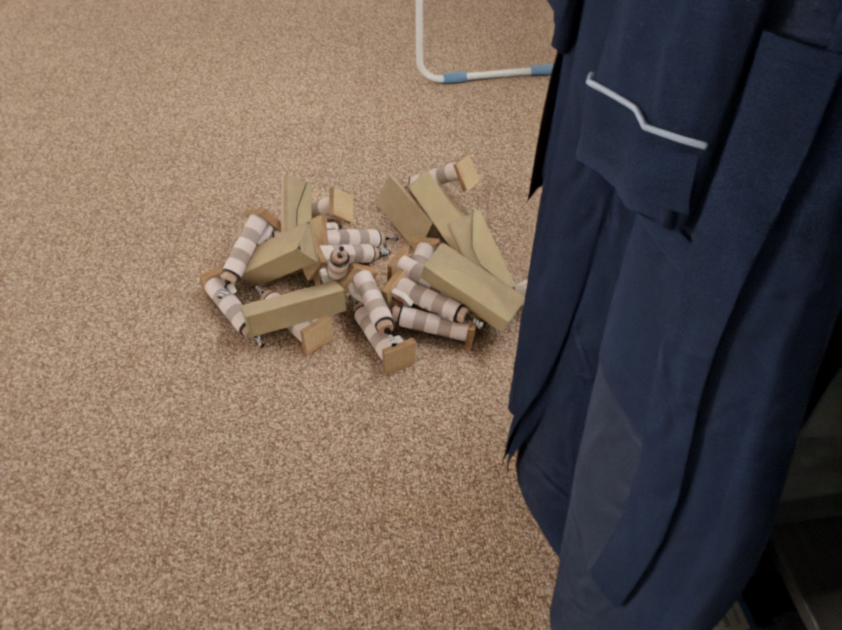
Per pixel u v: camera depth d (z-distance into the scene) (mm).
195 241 1573
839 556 734
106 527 1172
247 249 1443
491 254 1408
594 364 814
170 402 1320
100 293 1479
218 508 1194
